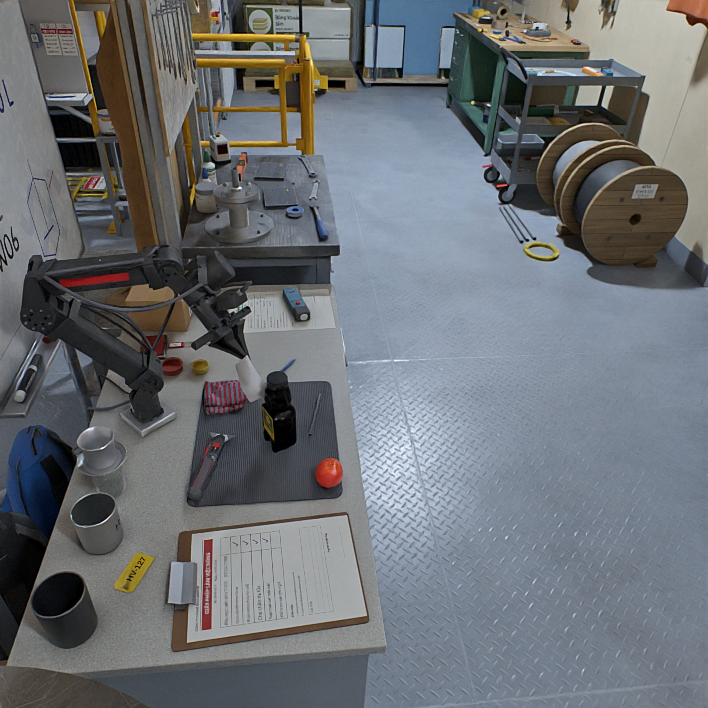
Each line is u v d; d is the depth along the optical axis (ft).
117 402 4.698
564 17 16.438
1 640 3.779
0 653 5.225
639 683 5.531
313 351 5.295
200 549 3.669
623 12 13.601
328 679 3.484
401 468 7.505
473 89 18.469
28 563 5.304
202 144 11.294
